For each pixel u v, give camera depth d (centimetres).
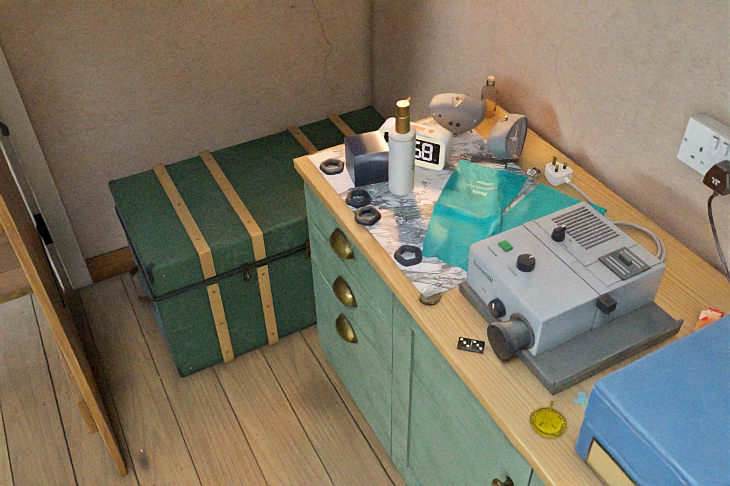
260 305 203.7
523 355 113.9
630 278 114.3
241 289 196.2
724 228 130.0
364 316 158.7
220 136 228.4
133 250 196.7
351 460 185.9
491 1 169.7
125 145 214.3
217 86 217.4
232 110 224.9
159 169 208.8
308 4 215.9
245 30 211.0
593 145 154.1
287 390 203.1
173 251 182.3
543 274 115.3
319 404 199.3
